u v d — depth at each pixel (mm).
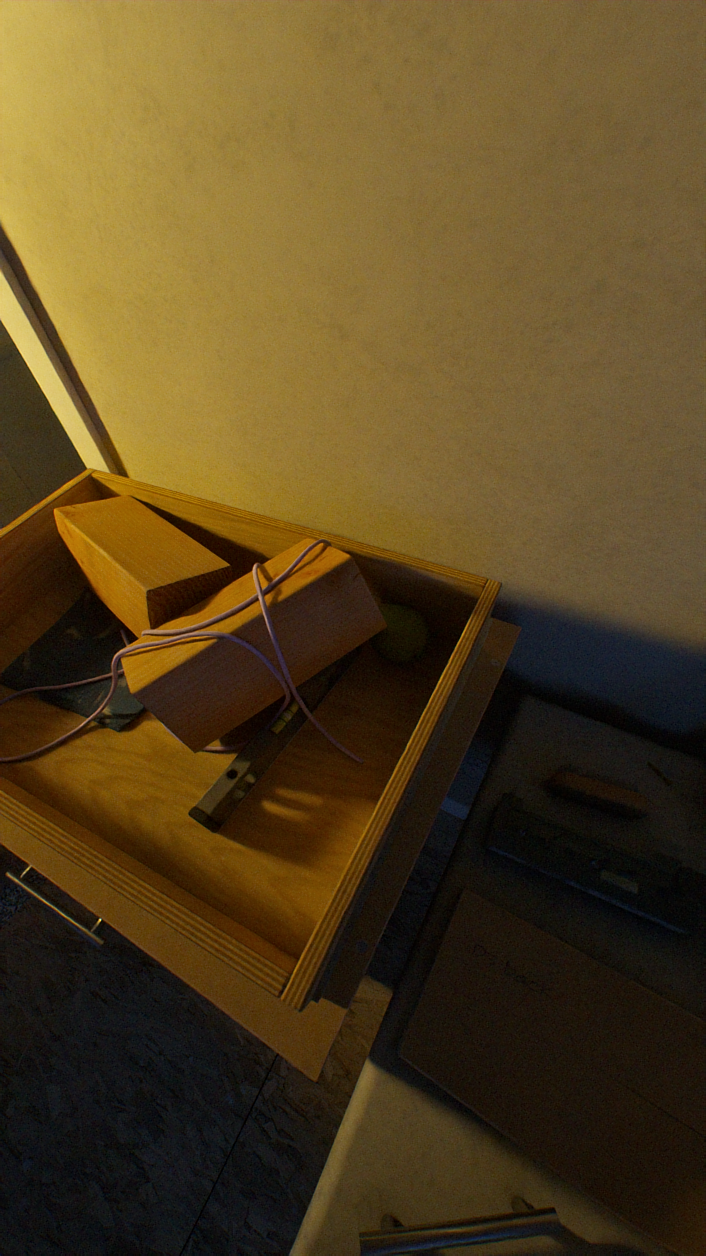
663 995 420
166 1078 938
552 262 289
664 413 321
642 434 338
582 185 259
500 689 683
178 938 355
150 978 1039
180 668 359
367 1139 378
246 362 453
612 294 287
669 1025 394
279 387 457
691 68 217
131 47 310
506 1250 341
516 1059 387
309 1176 848
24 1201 855
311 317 388
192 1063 949
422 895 1103
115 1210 841
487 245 297
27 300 524
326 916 266
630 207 257
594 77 231
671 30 211
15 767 438
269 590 393
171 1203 841
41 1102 932
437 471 446
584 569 452
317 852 375
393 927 1067
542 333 319
